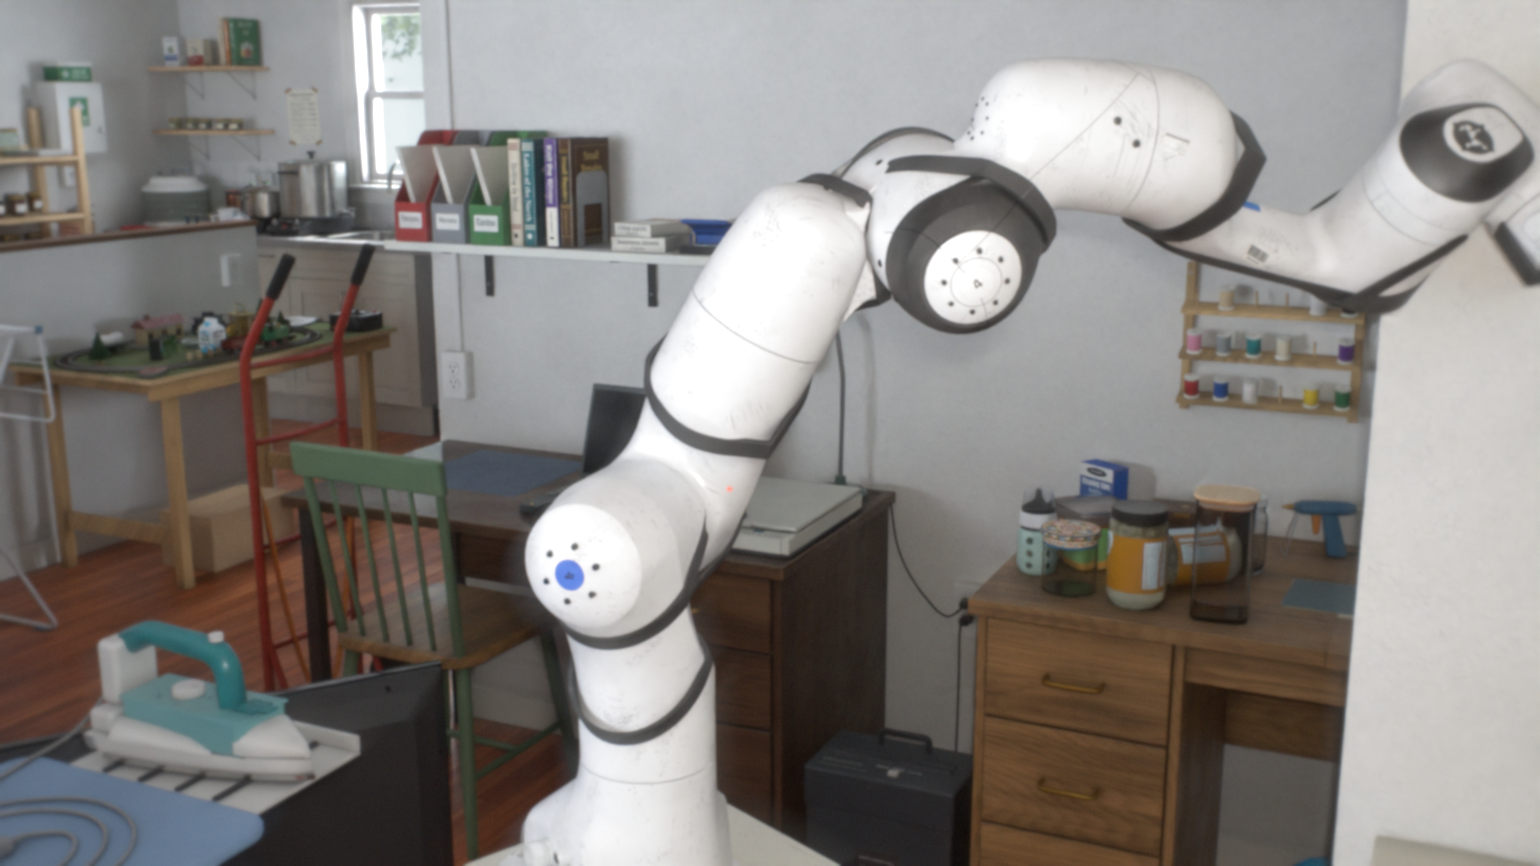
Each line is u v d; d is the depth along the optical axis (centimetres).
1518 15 123.1
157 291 546.8
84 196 707.7
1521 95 116.4
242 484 545.7
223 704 161.6
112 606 472.7
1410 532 134.7
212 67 753.7
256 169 786.0
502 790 348.0
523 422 364.6
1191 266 288.0
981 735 262.8
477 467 346.0
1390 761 139.4
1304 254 118.4
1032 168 103.5
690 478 115.9
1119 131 102.9
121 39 757.3
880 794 277.0
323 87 757.8
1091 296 299.2
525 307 357.7
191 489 570.2
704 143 329.0
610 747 116.3
